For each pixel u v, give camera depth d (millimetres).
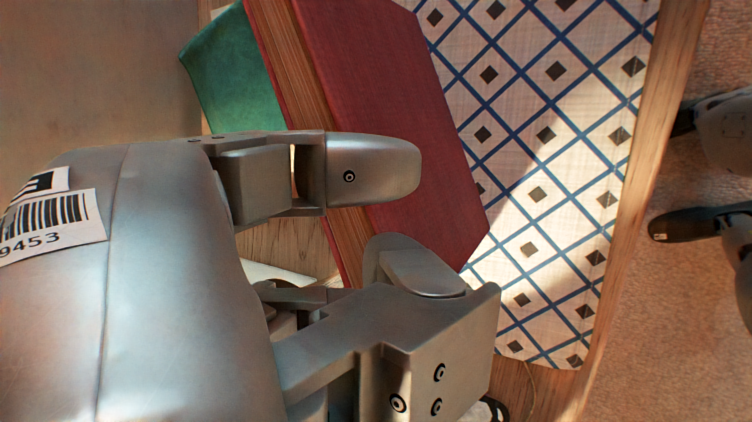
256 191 116
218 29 441
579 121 313
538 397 384
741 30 833
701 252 953
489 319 88
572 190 326
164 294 50
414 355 69
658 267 1002
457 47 342
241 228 122
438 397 80
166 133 499
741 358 965
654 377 1064
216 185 81
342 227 206
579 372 360
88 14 396
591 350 351
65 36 382
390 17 291
